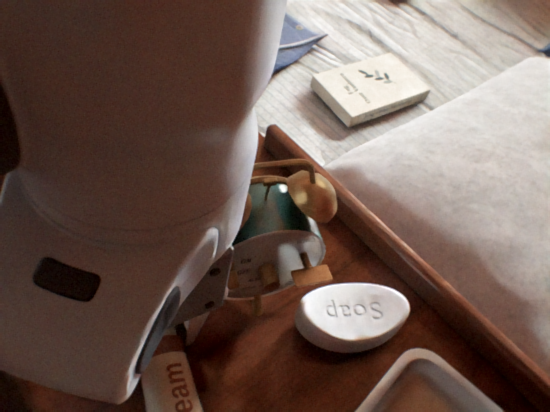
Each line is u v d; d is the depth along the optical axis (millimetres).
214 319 410
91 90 114
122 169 144
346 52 965
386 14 1076
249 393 379
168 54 110
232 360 392
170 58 111
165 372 342
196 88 121
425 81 948
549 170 645
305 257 369
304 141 803
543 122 706
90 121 122
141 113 121
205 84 122
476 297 568
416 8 1108
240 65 125
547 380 394
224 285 280
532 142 673
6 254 169
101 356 162
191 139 136
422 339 432
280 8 129
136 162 141
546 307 551
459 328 433
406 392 397
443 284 433
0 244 170
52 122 124
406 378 403
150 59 109
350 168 649
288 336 412
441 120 712
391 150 666
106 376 161
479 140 670
